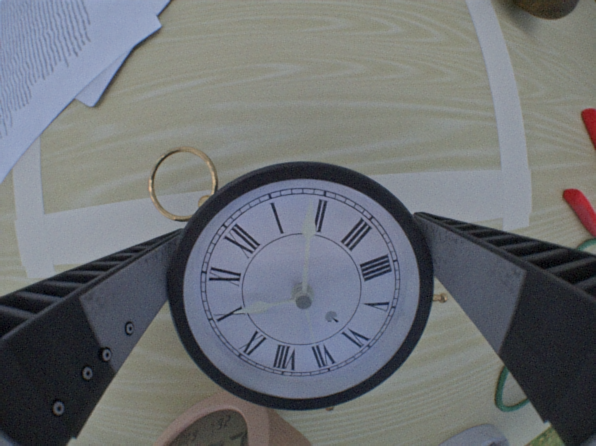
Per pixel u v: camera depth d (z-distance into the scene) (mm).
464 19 127
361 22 123
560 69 138
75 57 108
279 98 125
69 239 122
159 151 122
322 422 149
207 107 122
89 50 108
